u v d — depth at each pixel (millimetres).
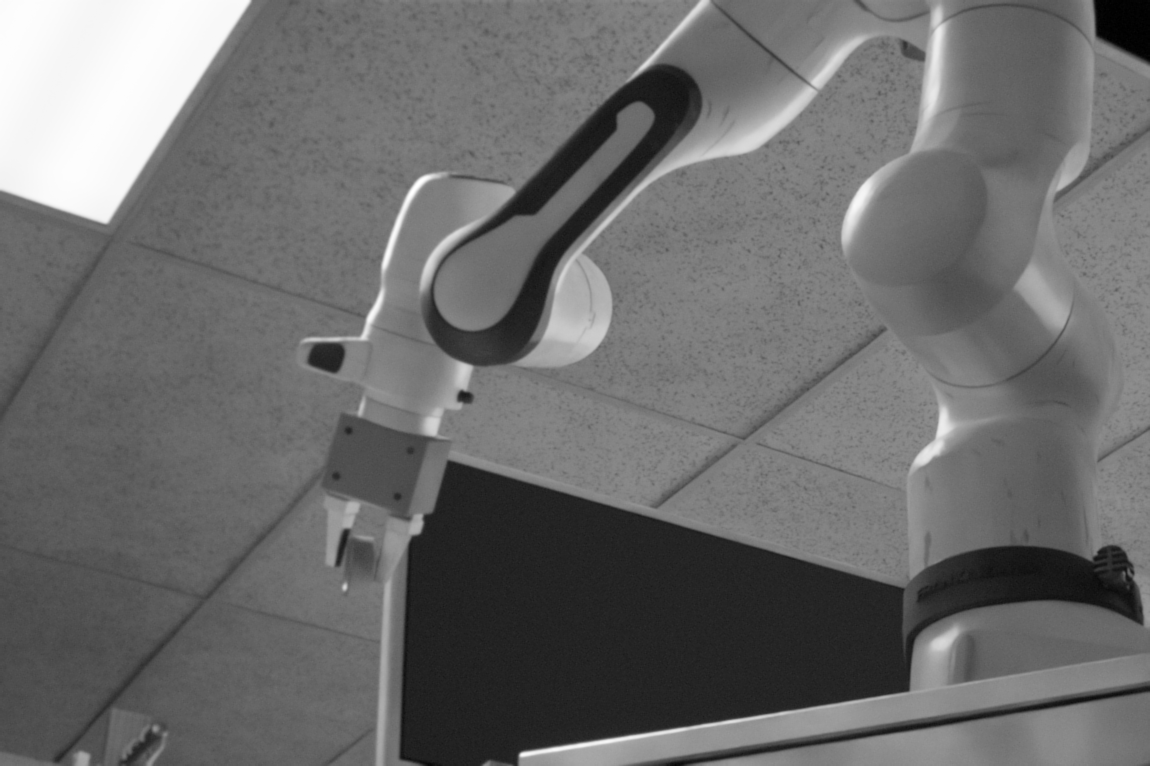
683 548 1885
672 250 3427
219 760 5318
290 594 4485
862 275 1212
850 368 3766
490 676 1693
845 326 3651
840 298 3573
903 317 1223
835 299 3575
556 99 3072
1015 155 1259
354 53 2954
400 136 3127
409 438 1596
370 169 3195
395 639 1657
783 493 4171
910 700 978
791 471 4095
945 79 1325
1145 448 4069
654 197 3299
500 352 1488
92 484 4022
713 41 1506
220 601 4504
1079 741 945
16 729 5106
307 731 5161
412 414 1597
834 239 3420
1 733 5127
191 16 2866
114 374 3674
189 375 3690
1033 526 1171
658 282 3506
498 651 1710
